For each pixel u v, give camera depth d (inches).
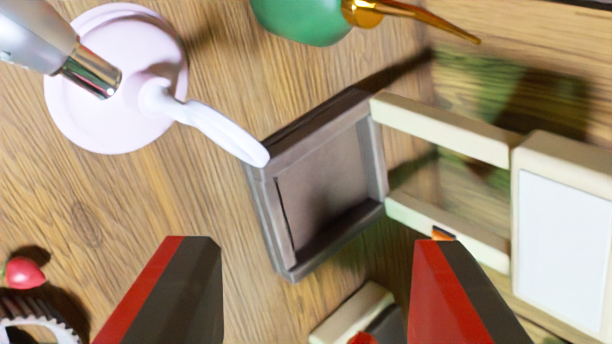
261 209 23.80
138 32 17.81
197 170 21.98
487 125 21.48
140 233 21.29
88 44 17.16
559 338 32.13
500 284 33.34
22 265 18.02
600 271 19.24
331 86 24.96
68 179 18.91
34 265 18.28
